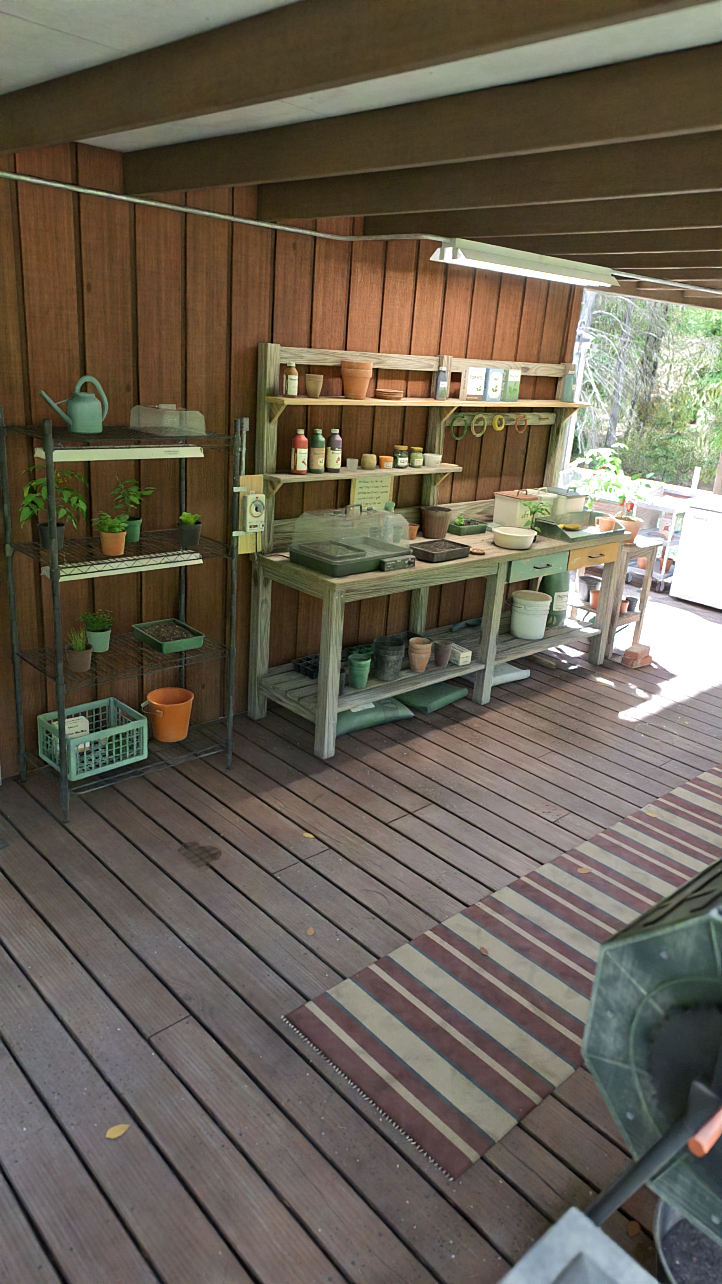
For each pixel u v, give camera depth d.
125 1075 2.273
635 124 1.829
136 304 3.444
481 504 5.194
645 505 7.316
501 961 2.786
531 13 1.297
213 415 3.816
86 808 3.481
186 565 3.945
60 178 3.121
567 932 2.950
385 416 4.518
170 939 2.778
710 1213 1.410
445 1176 2.070
